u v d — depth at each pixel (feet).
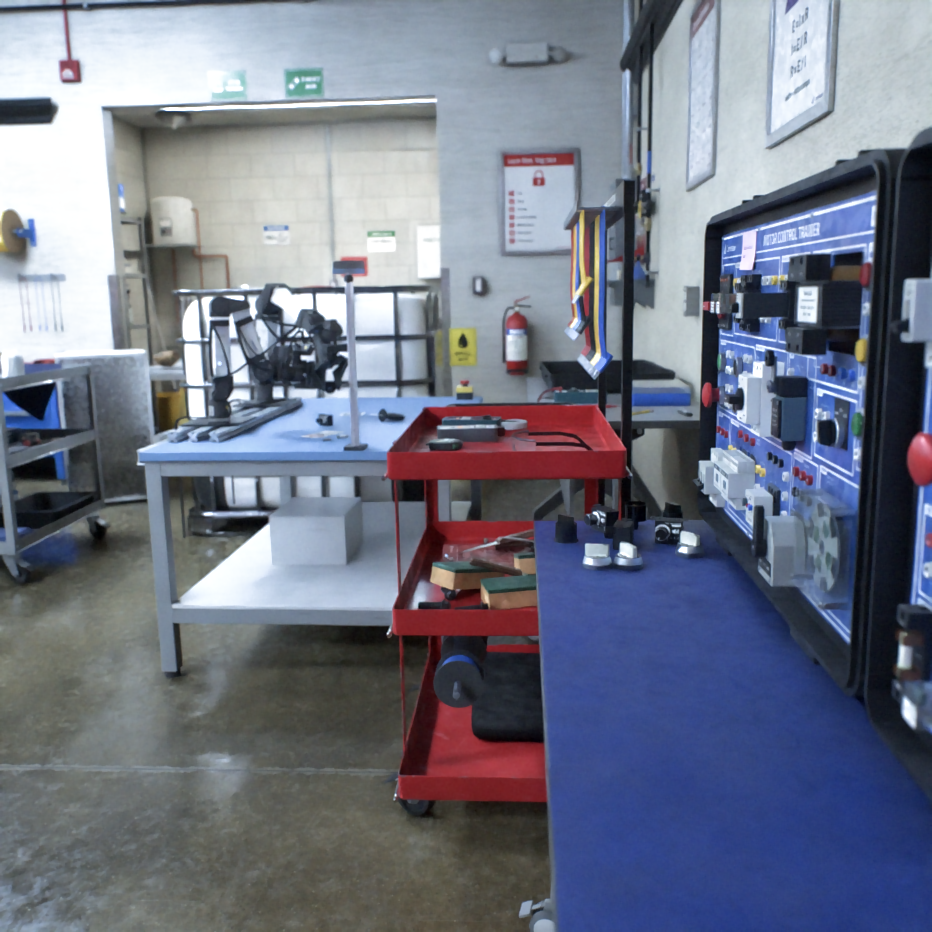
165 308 27.895
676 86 12.686
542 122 18.928
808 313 2.922
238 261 27.498
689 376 11.876
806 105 6.869
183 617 8.987
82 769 7.362
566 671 3.092
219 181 27.102
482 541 7.947
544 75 18.759
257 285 27.594
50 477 19.767
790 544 3.311
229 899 5.729
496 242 19.427
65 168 19.701
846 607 2.900
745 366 4.235
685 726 2.684
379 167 26.746
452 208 19.355
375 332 13.957
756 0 8.374
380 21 18.763
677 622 3.529
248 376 14.080
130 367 16.691
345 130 26.615
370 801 6.812
